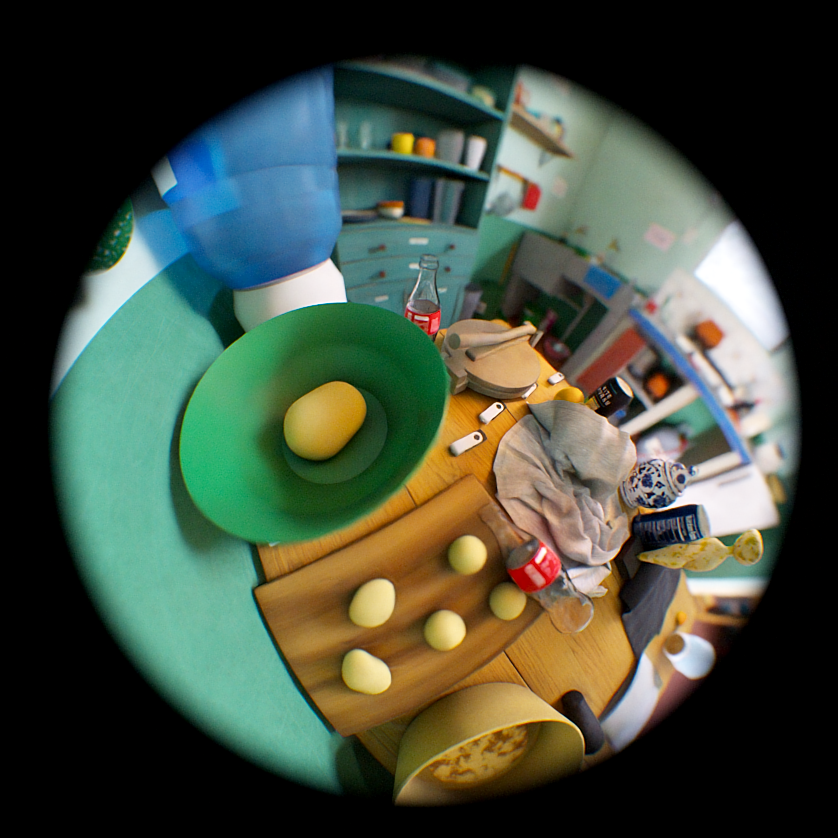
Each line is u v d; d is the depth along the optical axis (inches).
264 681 2.78
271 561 6.36
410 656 4.95
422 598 6.19
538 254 45.00
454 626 4.96
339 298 12.61
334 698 3.54
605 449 8.05
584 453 8.39
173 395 4.92
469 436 10.15
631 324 33.90
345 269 26.83
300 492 7.26
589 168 24.50
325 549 7.11
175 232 4.04
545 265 45.30
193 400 5.04
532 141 18.71
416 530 7.50
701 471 25.65
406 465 6.37
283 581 5.65
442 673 4.64
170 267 4.31
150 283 3.26
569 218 41.72
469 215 29.37
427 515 7.84
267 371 8.57
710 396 20.67
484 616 5.96
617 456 7.70
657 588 6.28
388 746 2.72
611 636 5.44
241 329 13.38
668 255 23.56
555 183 29.85
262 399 8.48
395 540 7.20
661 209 17.50
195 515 4.49
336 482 8.44
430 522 7.72
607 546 7.30
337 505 6.60
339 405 8.18
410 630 5.50
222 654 2.37
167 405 4.51
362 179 21.07
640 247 29.19
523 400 12.54
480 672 5.03
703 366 21.85
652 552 6.11
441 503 8.16
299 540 3.74
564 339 71.10
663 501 6.91
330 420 7.75
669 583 6.39
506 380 10.93
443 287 40.20
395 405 10.02
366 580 6.29
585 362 51.24
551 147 18.26
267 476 7.06
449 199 27.13
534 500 8.94
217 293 9.45
